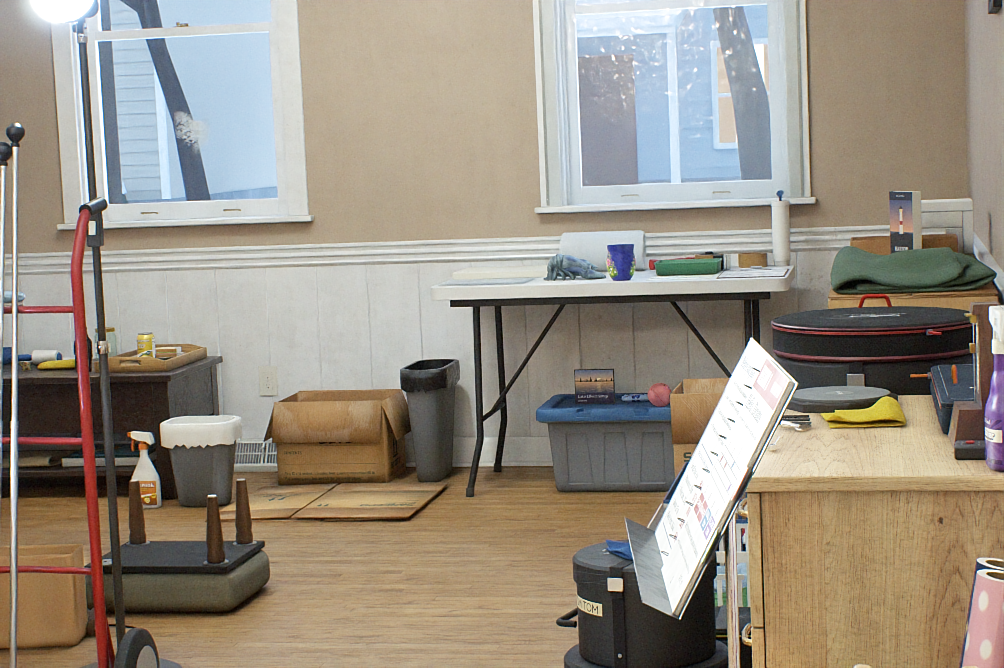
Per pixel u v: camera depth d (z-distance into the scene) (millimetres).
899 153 6999
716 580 4923
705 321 7191
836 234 7051
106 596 5290
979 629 2095
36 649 4967
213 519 5248
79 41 4472
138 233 7602
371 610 5219
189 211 7618
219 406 7603
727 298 6541
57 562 4960
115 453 7172
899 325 3548
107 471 4578
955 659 2731
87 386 4189
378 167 7383
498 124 7274
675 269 6734
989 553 2706
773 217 6948
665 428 6679
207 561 5268
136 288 7616
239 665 4728
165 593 5253
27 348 7734
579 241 7238
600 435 6728
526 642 4823
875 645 2751
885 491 2724
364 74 7354
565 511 6455
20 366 7390
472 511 6524
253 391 7568
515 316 7330
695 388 6130
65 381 6998
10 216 7699
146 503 6826
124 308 7635
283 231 7485
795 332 3633
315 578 5629
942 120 6957
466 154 7311
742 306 7161
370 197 7402
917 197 5040
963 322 3593
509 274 6952
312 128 7417
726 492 2248
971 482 2688
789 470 2785
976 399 2948
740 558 4507
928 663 2739
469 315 7365
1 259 4225
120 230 7615
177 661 4790
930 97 6957
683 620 3756
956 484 2692
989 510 2699
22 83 7627
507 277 6954
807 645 2770
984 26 5465
